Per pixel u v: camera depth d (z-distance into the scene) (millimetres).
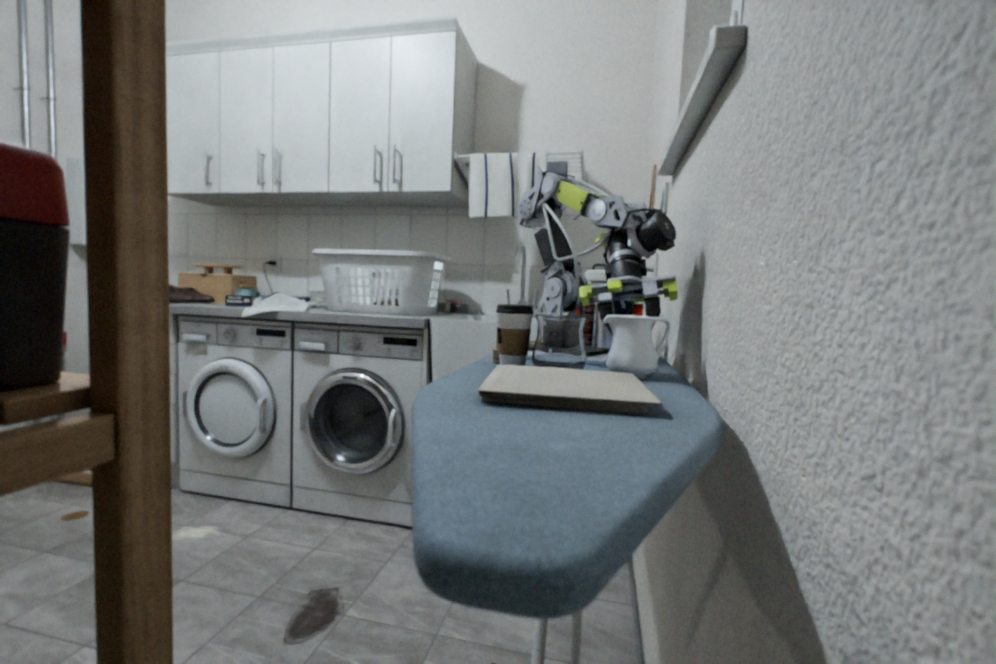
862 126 316
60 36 2438
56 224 358
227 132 2280
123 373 359
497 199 2001
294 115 2194
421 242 2458
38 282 347
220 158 2298
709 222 770
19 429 312
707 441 439
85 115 347
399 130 2084
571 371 679
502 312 765
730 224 639
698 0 1186
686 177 1026
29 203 338
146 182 368
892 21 289
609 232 893
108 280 352
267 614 1430
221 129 2286
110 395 359
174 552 1736
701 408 560
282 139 2216
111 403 360
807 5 421
